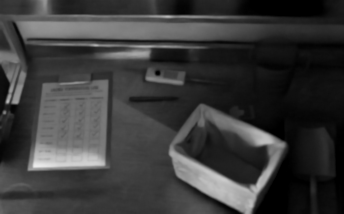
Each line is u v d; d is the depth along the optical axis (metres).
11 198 1.512
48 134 1.597
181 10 1.150
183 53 1.607
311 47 1.483
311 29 1.448
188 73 1.612
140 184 1.449
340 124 1.411
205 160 1.431
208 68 1.606
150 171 1.463
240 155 1.382
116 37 1.650
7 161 1.583
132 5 1.189
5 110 2.155
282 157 1.253
